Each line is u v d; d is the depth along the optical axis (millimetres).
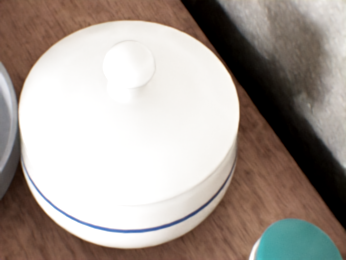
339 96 449
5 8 518
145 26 424
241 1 505
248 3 498
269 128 482
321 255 353
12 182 460
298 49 468
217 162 391
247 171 468
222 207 456
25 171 414
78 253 441
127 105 387
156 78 396
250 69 530
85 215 393
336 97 452
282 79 498
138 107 388
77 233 408
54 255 440
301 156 515
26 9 518
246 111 487
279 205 458
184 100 393
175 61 405
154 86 393
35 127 393
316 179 509
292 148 521
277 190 463
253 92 539
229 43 542
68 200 391
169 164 383
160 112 388
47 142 388
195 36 512
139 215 388
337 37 428
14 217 449
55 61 409
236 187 463
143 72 374
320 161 496
